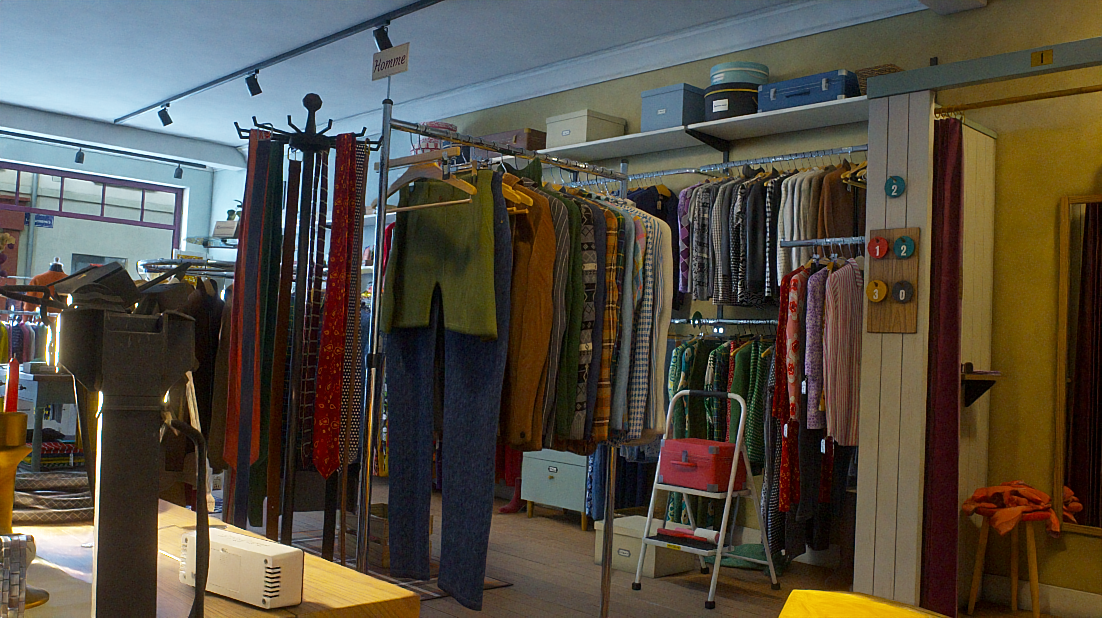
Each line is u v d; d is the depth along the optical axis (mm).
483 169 2349
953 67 3403
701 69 5637
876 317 3550
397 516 2534
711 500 5061
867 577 3516
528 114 6711
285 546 1009
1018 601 4152
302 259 2170
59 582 1030
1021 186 4281
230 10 5606
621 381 2573
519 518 5839
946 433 3434
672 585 4306
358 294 2174
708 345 5014
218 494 6159
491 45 6048
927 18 4652
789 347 3729
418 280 2492
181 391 1120
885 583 3465
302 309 2168
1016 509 3869
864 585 3522
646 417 2688
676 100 5295
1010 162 4323
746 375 4751
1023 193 4272
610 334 2538
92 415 3786
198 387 3645
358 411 2230
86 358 711
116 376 701
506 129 6871
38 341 7210
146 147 9059
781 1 5064
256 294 2051
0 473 945
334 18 5671
